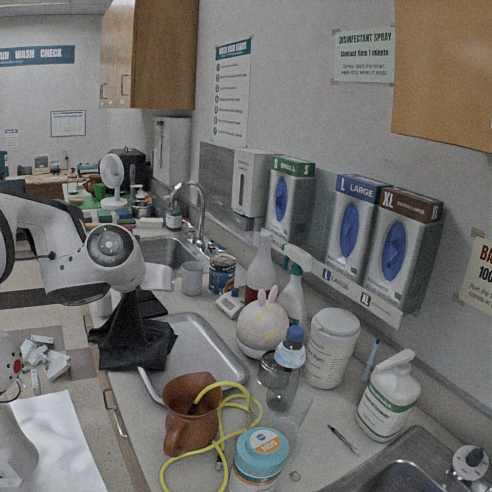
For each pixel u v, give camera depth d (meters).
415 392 0.510
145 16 1.458
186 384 0.593
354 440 0.564
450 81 0.282
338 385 0.729
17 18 3.338
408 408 0.513
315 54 0.893
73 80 3.878
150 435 0.594
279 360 0.621
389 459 0.497
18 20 3.352
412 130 0.342
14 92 3.624
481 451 0.371
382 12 0.650
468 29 0.243
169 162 1.771
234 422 0.636
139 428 0.609
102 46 2.306
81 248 0.515
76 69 3.849
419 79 0.319
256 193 1.093
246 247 1.328
